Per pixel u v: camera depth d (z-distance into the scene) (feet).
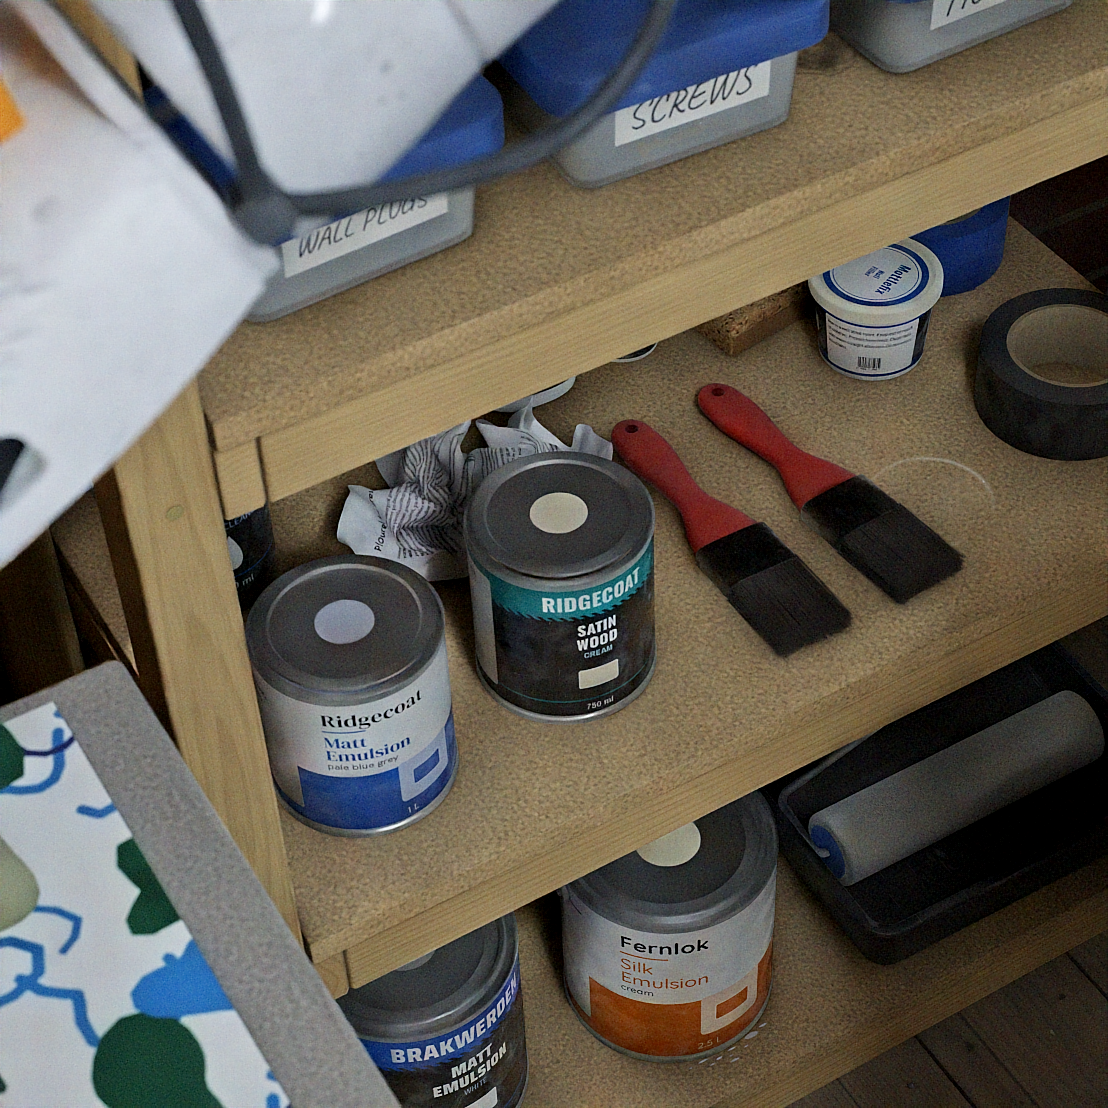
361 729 4.232
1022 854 5.899
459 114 3.472
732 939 5.266
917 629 4.758
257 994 2.716
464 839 4.432
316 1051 2.661
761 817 5.367
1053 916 5.780
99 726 3.004
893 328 5.149
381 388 3.531
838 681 4.670
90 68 1.481
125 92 1.527
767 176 3.748
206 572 3.564
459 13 1.532
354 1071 2.641
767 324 5.352
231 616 3.649
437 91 1.568
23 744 2.981
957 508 4.991
